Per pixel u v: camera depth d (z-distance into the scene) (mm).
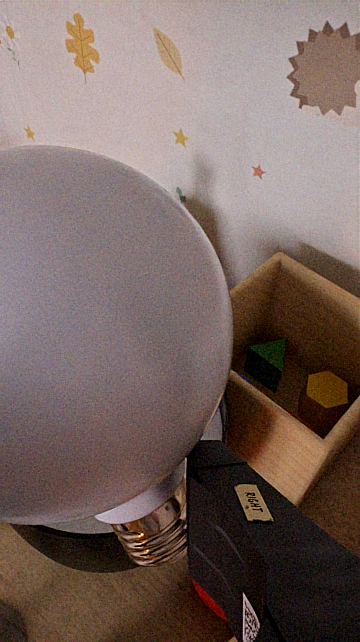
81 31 481
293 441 340
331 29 340
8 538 397
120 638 356
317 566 83
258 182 458
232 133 443
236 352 494
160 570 386
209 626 363
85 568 307
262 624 71
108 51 475
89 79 513
